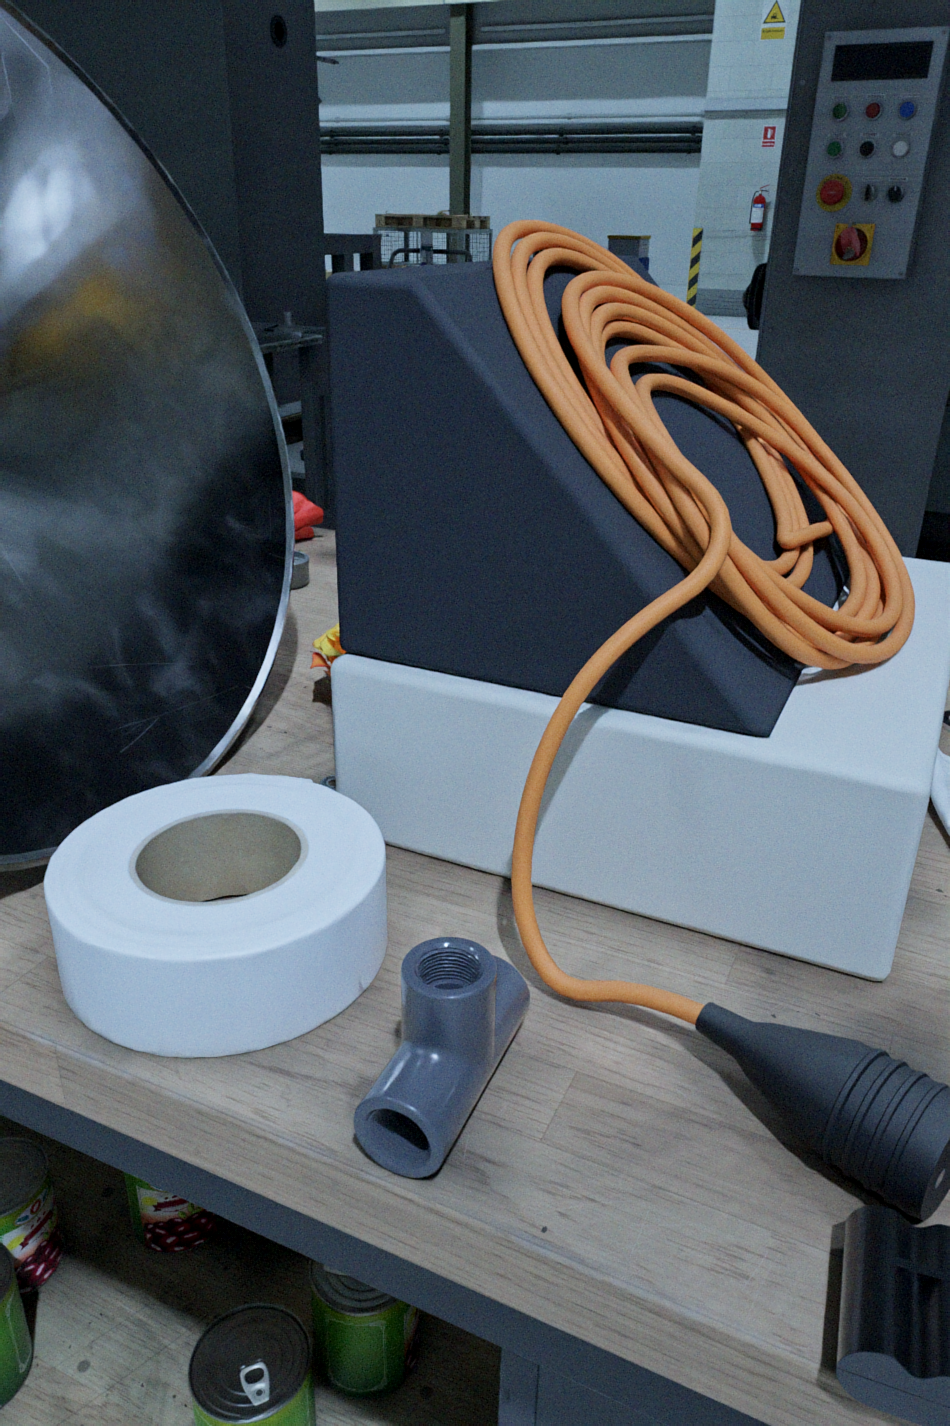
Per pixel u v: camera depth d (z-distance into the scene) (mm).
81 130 674
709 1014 444
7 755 576
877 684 558
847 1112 388
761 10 12234
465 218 12587
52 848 568
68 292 682
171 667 684
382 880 499
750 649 533
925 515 2750
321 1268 981
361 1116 398
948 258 1890
